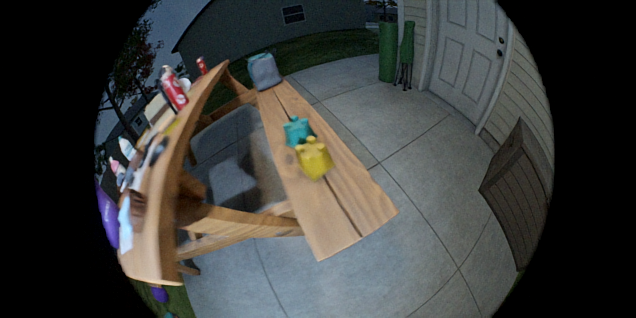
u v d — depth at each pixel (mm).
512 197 313
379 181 864
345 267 596
